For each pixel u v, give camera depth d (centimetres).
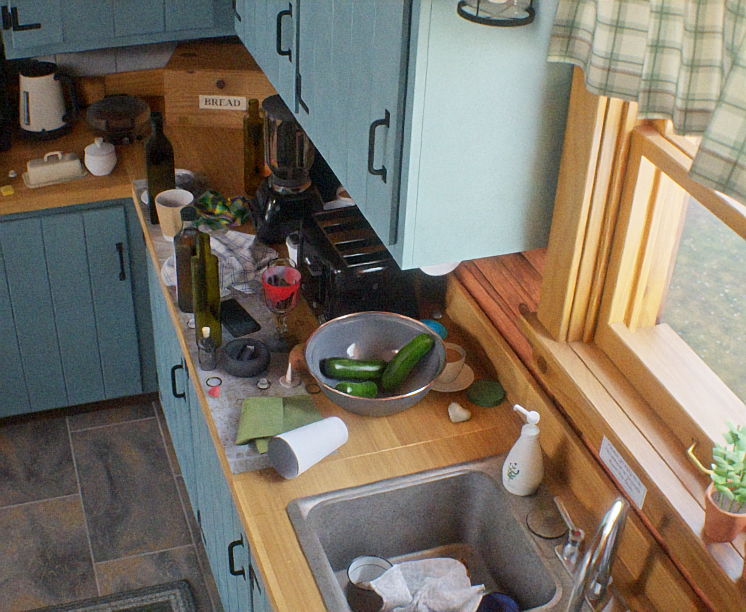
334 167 209.0
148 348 334.2
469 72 168.8
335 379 221.1
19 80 331.2
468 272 240.0
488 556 203.2
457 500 203.8
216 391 215.5
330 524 195.1
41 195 288.0
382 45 171.8
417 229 182.6
